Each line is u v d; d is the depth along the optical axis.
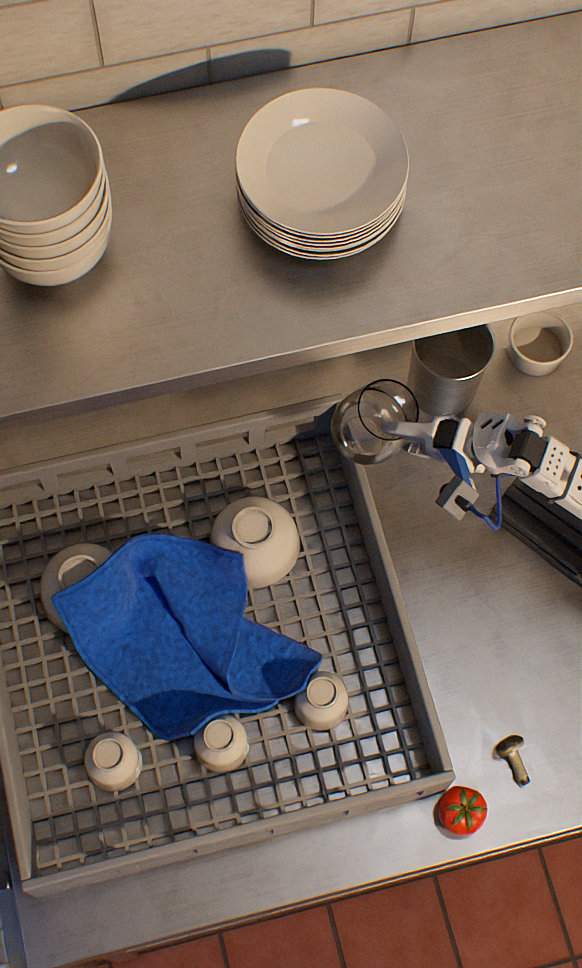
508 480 1.758
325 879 1.570
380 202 1.178
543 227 1.236
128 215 1.233
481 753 1.627
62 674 1.641
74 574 1.628
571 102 1.288
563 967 2.368
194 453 1.721
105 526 1.713
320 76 1.294
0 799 1.597
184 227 1.230
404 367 1.816
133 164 1.254
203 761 1.579
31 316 1.193
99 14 1.168
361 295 1.207
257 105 1.281
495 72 1.299
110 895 1.559
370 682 1.656
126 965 2.358
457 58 1.305
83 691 1.634
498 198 1.247
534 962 2.371
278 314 1.198
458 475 1.397
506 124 1.277
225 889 1.564
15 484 1.744
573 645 1.678
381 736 1.621
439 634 1.680
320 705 1.577
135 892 1.561
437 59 1.304
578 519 1.696
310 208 1.183
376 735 1.628
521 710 1.647
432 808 1.602
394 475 1.758
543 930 2.391
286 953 2.369
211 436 1.685
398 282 1.212
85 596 1.610
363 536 1.711
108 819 1.591
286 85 1.290
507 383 1.809
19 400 1.163
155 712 1.622
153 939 1.542
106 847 1.567
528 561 1.717
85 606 1.615
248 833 1.494
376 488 1.751
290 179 1.194
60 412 1.178
